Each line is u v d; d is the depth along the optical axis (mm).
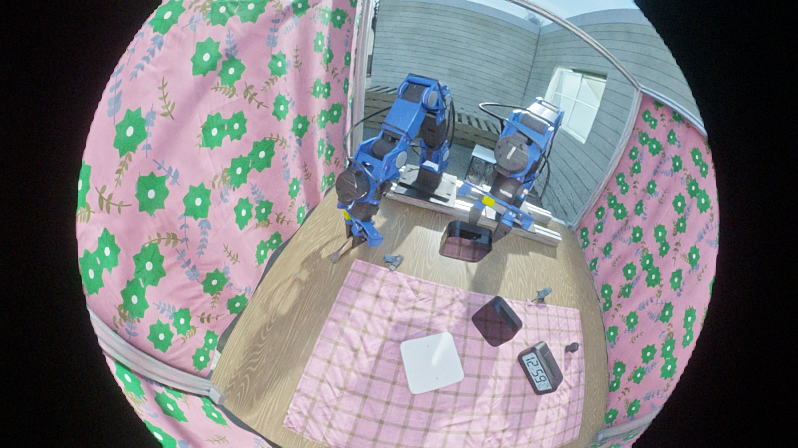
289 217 496
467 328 403
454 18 2562
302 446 177
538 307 445
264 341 318
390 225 606
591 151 1349
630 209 381
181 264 191
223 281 289
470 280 499
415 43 3179
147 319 96
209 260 250
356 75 564
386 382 308
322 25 312
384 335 379
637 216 333
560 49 1599
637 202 342
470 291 474
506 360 345
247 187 336
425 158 620
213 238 257
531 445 171
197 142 180
